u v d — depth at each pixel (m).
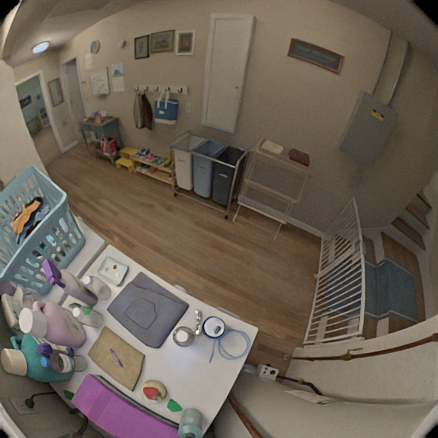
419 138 0.691
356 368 0.508
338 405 0.219
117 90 1.765
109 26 0.967
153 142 2.245
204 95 1.396
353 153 1.132
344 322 1.224
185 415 0.285
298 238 2.031
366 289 1.242
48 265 0.310
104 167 2.542
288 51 0.866
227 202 1.931
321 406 0.249
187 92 1.512
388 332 0.812
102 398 0.257
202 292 1.535
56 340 0.278
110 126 2.091
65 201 0.447
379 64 0.543
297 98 1.153
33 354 0.208
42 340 0.302
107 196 2.137
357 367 0.507
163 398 0.331
